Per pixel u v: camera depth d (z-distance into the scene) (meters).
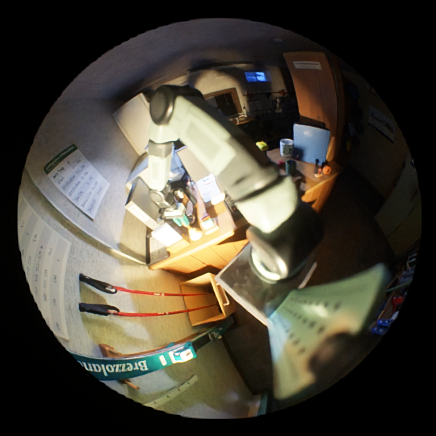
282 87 1.738
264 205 0.155
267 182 0.155
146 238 0.807
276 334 0.116
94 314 0.191
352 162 1.415
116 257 0.487
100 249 0.402
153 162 0.304
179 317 0.670
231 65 1.038
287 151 0.830
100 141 0.539
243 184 0.162
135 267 0.592
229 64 0.916
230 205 0.708
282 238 0.162
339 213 1.302
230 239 0.815
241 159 0.150
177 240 0.651
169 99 0.135
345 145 0.992
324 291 0.097
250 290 0.298
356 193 1.297
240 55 0.667
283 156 0.898
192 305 0.869
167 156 0.307
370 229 0.917
